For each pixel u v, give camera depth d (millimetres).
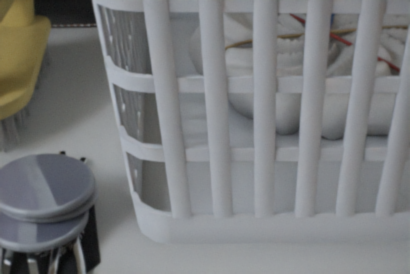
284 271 370
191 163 446
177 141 340
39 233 366
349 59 486
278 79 321
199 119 492
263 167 353
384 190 367
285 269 371
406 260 380
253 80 321
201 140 469
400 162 356
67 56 580
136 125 427
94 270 366
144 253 379
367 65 318
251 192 422
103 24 324
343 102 458
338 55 502
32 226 369
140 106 468
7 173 391
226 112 331
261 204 369
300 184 362
